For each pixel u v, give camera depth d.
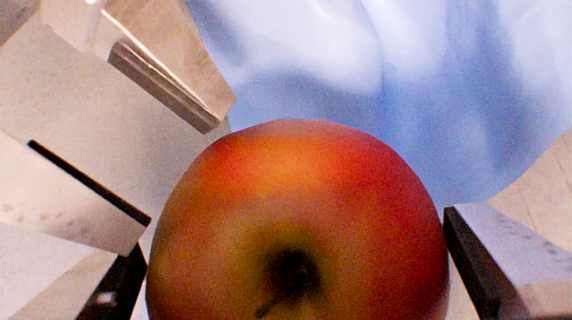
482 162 0.132
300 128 0.087
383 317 0.074
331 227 0.075
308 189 0.076
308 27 0.129
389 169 0.083
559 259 0.072
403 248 0.076
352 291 0.074
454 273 0.156
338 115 0.144
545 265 0.072
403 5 0.147
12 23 0.085
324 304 0.077
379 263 0.074
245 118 0.162
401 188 0.081
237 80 0.158
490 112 0.127
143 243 0.169
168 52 0.086
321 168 0.077
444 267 0.084
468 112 0.139
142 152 0.180
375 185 0.078
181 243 0.079
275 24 0.135
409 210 0.080
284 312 0.078
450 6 0.128
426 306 0.077
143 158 0.179
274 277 0.080
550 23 0.097
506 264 0.073
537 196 0.162
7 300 0.166
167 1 0.086
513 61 0.107
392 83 0.152
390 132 0.154
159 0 0.085
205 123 0.093
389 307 0.074
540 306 0.061
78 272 0.088
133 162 0.179
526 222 0.160
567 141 0.167
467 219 0.088
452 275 0.156
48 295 0.082
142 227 0.083
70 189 0.076
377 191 0.078
